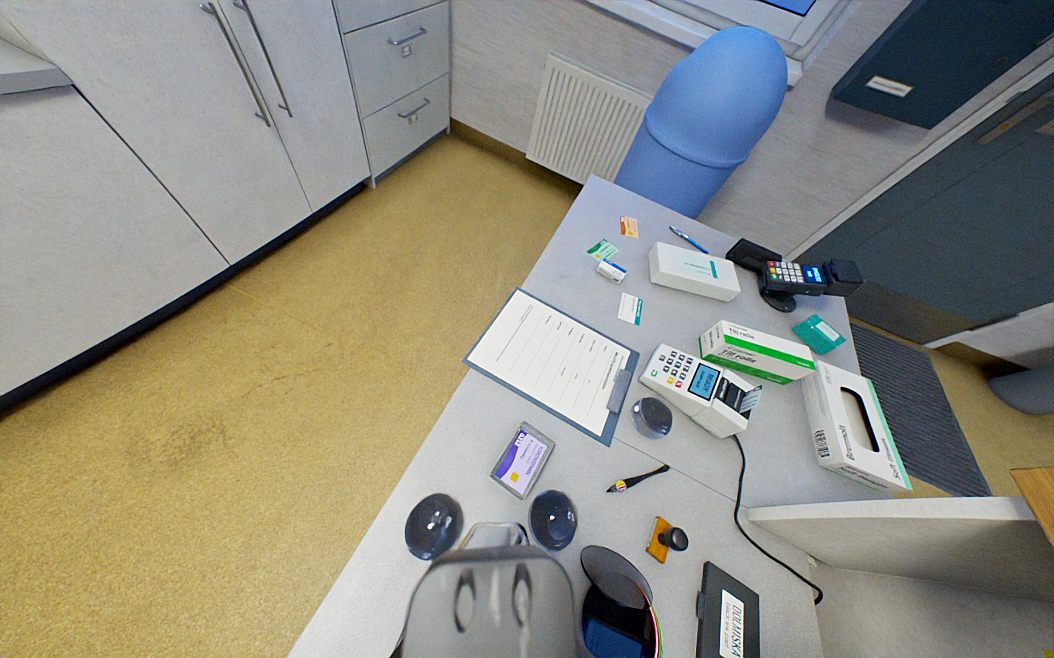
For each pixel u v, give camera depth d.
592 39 1.704
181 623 0.917
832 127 1.608
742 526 0.601
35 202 0.892
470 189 2.086
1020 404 2.004
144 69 0.939
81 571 0.939
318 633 0.425
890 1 1.339
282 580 0.981
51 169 0.888
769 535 0.604
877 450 0.722
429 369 1.394
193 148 1.085
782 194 1.860
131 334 1.235
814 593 0.612
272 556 1.002
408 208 1.877
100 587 0.930
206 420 1.144
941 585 0.491
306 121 1.358
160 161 1.035
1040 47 1.326
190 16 0.972
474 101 2.154
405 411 1.283
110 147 0.945
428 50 1.818
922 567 0.483
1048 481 0.343
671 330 0.817
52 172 0.891
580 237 0.933
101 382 1.153
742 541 0.588
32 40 0.806
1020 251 1.709
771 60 1.184
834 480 0.692
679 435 0.668
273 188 1.356
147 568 0.955
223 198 1.215
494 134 2.255
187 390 1.180
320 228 1.667
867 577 0.558
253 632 0.926
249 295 1.404
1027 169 1.519
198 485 1.055
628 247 0.954
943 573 0.473
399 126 1.859
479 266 1.761
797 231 1.964
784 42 1.574
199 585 0.952
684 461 0.641
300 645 0.419
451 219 1.905
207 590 0.950
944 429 1.833
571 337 0.735
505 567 0.102
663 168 1.421
